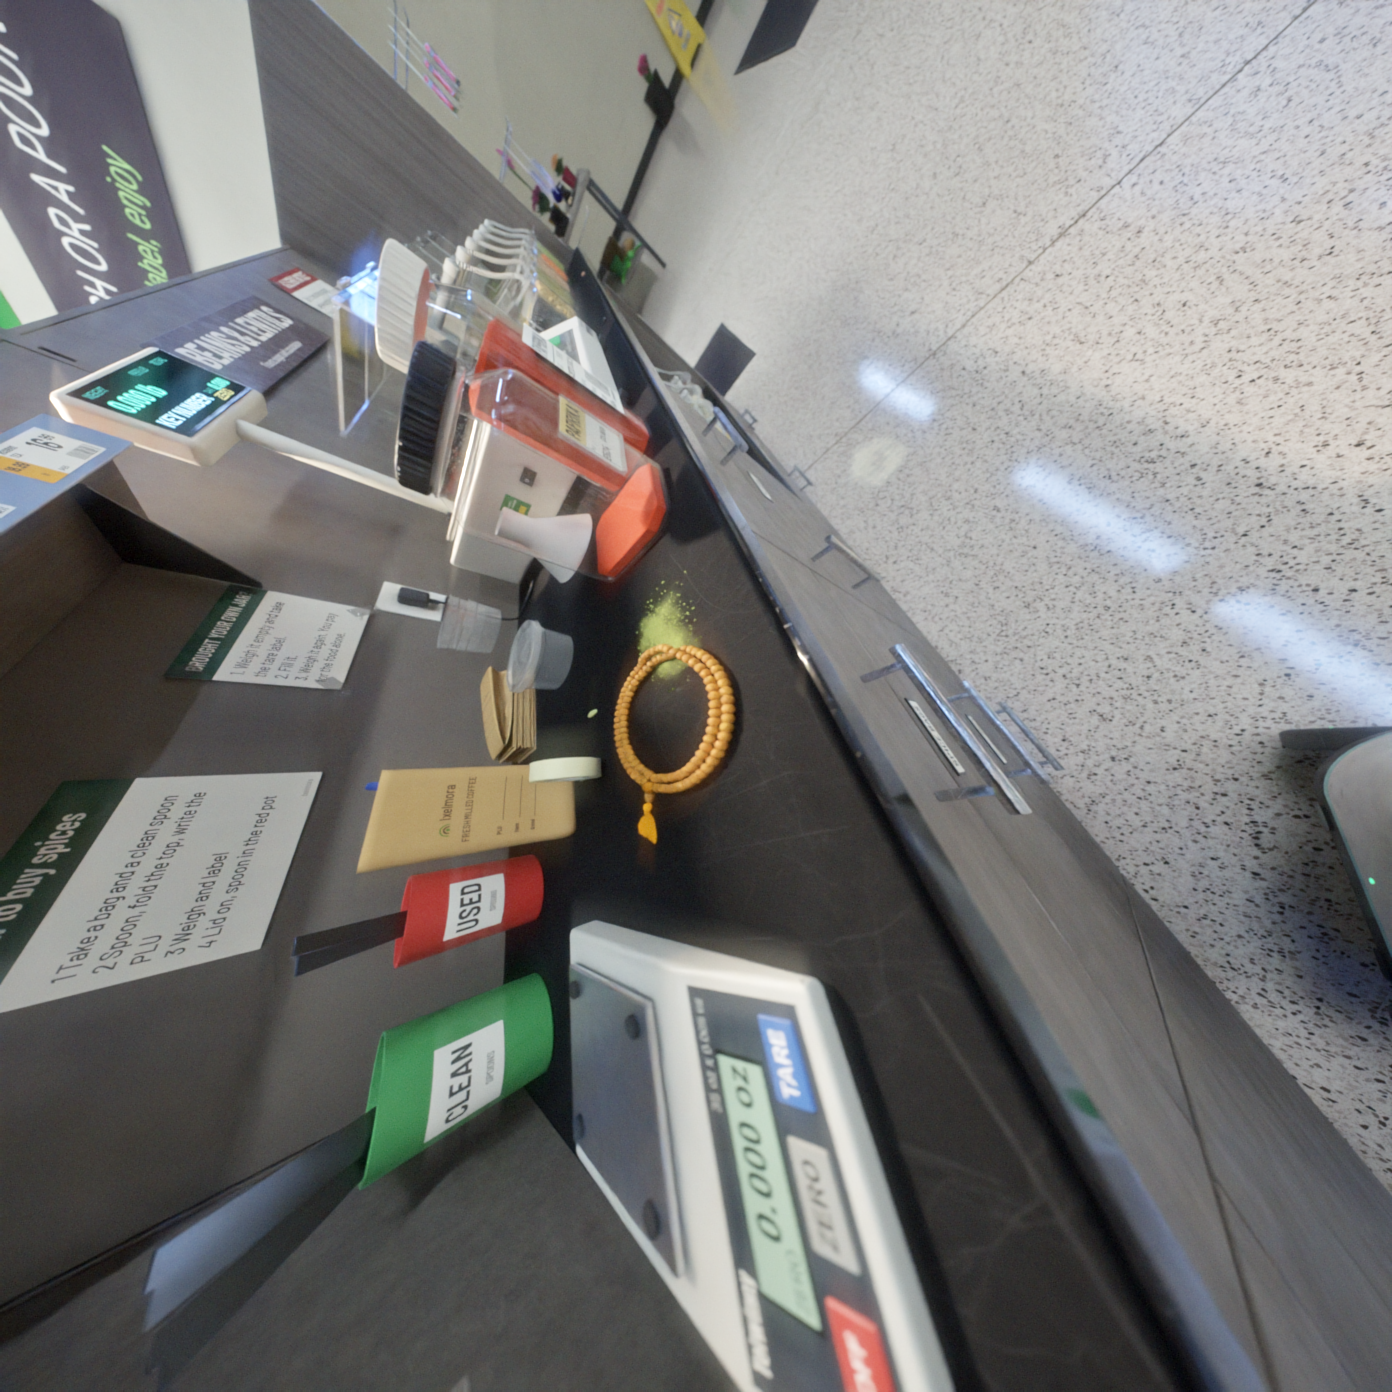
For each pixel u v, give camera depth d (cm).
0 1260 19.6
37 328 47.4
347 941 23.4
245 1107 26.1
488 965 38.3
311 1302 16.8
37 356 45.6
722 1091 12.4
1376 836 32.9
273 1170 25.3
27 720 29.8
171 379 42.5
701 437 51.2
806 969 13.3
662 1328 13.8
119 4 143.7
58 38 146.6
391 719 46.2
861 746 13.8
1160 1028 23.8
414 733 46.8
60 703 31.3
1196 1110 19.5
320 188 89.7
